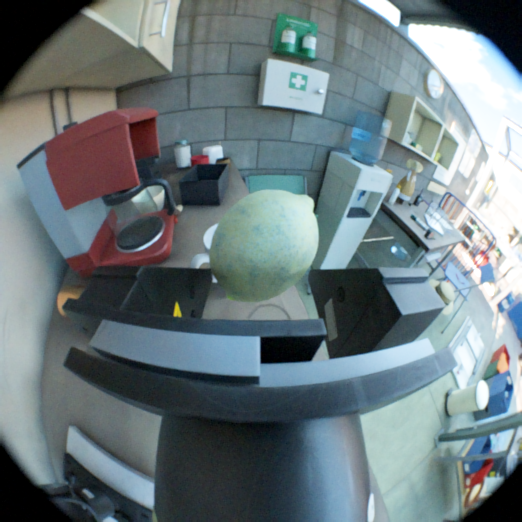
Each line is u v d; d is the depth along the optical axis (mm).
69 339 202
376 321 54
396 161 1215
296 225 109
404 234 1063
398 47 345
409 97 584
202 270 118
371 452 625
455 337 1144
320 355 270
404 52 366
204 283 123
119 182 201
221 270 116
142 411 172
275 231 104
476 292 1679
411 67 464
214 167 581
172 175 697
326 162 1126
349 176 940
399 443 625
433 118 703
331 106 795
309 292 1416
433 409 743
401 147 1099
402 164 1251
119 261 310
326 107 799
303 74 545
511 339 989
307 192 1296
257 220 105
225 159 727
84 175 160
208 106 667
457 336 1149
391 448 613
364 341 60
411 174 985
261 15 266
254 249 104
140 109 186
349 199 995
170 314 71
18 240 125
